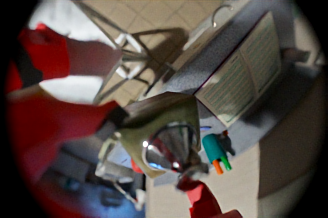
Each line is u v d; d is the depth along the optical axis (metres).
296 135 0.103
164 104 0.068
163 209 0.270
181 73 0.158
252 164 0.172
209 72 0.157
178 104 0.064
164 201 0.301
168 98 0.083
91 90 0.226
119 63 0.215
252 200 0.110
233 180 0.187
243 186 0.153
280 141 0.137
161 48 0.851
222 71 0.146
